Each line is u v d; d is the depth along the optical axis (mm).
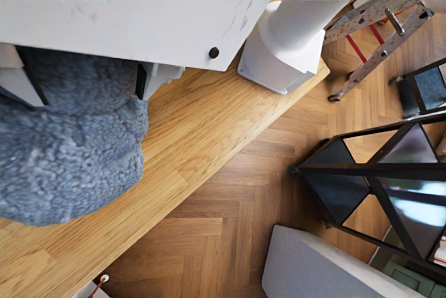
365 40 1865
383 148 821
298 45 245
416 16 897
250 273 1209
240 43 85
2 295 192
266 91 329
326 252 894
